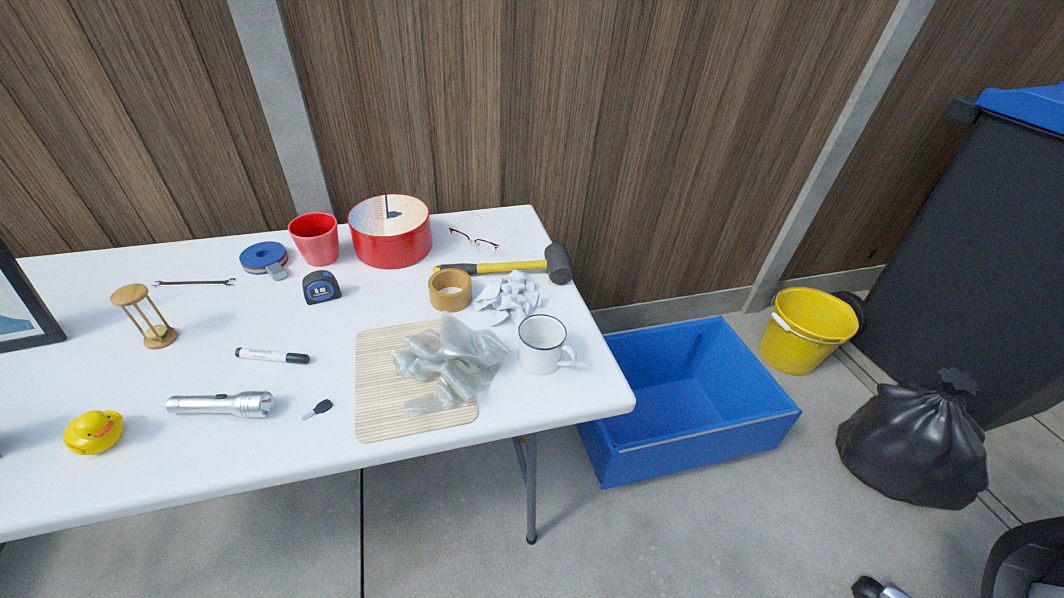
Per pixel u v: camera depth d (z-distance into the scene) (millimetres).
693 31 1188
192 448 722
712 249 1760
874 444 1369
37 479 679
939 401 1292
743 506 1408
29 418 755
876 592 1185
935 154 1709
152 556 1262
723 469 1498
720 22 1190
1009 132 1303
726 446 1345
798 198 1684
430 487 1427
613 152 1371
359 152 1190
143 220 1173
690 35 1194
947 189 1477
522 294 982
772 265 1870
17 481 676
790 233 1764
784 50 1284
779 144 1500
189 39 948
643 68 1223
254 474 695
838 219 1826
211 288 1006
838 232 1881
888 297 1735
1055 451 1579
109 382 812
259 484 702
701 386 1731
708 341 1651
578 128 1293
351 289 1015
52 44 903
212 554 1270
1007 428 1643
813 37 1280
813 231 1838
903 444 1332
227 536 1306
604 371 860
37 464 696
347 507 1375
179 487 677
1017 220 1326
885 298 1747
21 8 859
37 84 938
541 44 1122
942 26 1357
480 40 1083
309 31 990
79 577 1220
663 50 1204
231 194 1182
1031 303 1335
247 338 899
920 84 1479
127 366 840
